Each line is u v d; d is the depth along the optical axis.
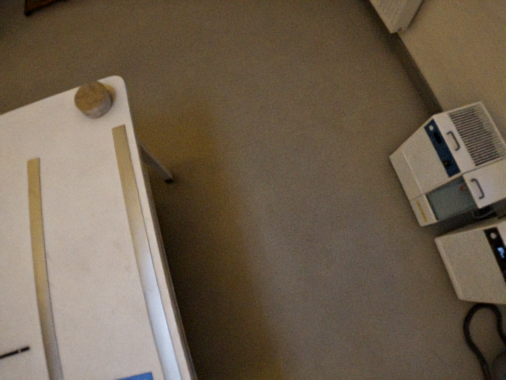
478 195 1.052
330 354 1.328
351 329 1.359
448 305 1.377
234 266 1.453
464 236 1.223
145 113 1.710
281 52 1.822
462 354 1.305
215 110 1.708
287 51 1.823
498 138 1.139
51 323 0.691
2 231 0.764
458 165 1.090
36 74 1.817
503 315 1.350
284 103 1.715
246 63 1.801
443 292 1.396
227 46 1.841
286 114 1.694
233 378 1.304
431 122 1.177
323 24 1.885
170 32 1.884
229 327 1.371
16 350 0.664
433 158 1.234
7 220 0.773
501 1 1.023
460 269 1.306
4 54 1.883
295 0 1.951
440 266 1.434
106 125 0.853
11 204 0.786
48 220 0.772
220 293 1.417
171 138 1.660
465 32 1.261
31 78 1.809
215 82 1.764
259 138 1.653
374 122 1.672
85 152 0.829
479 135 1.133
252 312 1.389
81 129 0.851
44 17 1.970
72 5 1.993
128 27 1.908
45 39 1.905
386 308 1.383
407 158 1.425
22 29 1.946
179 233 1.504
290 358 1.327
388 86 1.741
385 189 1.556
